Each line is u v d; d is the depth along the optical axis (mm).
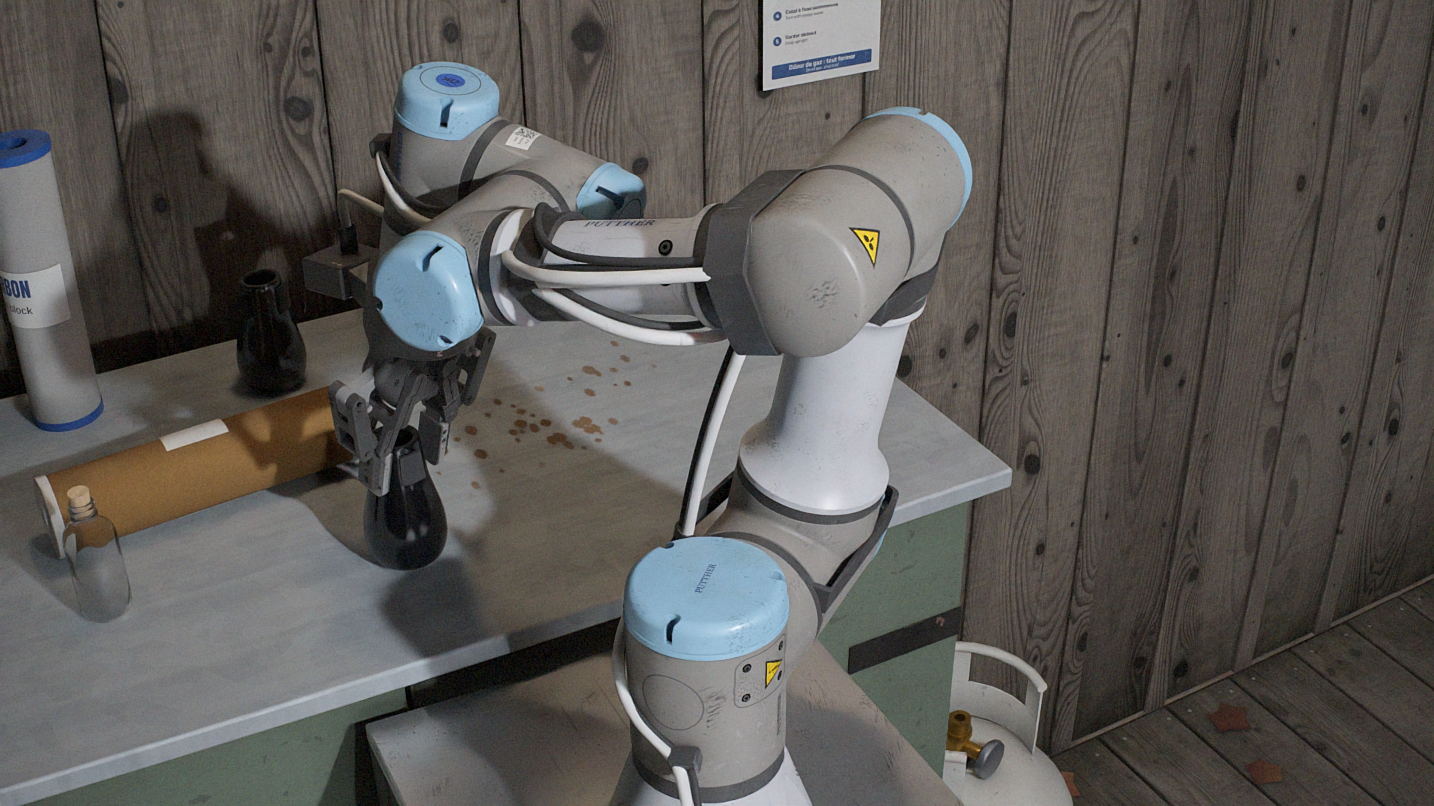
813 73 1694
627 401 1389
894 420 1360
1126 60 1916
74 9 1313
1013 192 1911
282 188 1483
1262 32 1995
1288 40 2037
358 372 1434
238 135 1439
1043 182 1938
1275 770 2426
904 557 1319
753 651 879
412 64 1491
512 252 859
